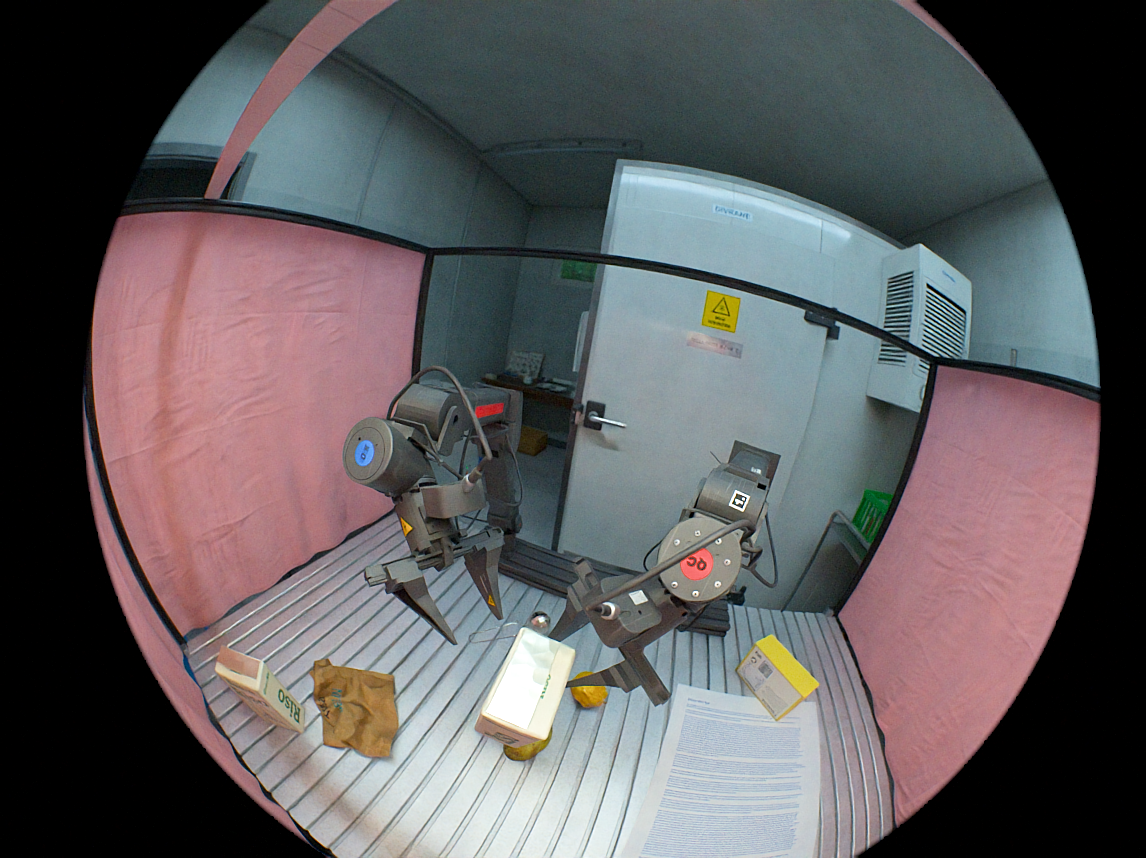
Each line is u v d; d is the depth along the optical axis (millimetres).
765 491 260
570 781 254
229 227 209
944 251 982
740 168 1745
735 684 460
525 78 1154
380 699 292
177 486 173
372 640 418
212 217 162
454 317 2689
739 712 387
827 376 1184
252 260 289
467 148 2018
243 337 317
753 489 264
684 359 1266
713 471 292
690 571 195
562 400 3076
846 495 1236
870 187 1193
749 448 476
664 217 1173
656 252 1212
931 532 384
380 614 481
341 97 777
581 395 1486
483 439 226
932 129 387
